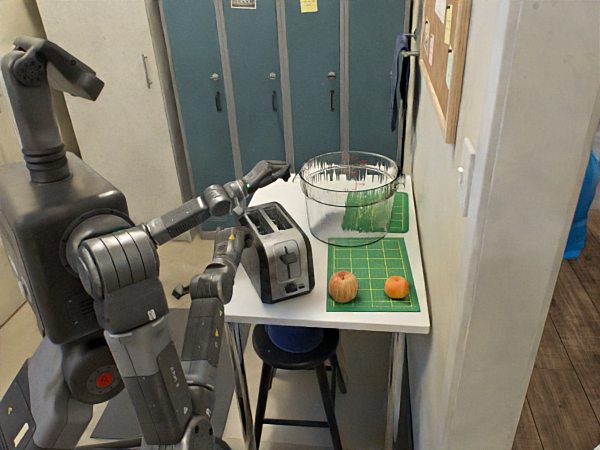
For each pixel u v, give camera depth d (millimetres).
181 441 764
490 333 777
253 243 1225
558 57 562
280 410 1875
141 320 711
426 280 1384
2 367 2143
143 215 2916
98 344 896
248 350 2164
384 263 1410
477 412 870
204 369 872
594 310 2289
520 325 761
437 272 1164
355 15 2245
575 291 2417
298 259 1228
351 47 2318
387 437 1480
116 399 1951
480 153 672
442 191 1121
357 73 2374
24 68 724
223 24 2347
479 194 670
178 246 2964
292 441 1754
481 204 673
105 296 688
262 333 1604
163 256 2874
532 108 594
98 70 2499
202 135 2655
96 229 732
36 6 2555
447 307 1000
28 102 756
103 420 1865
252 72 2444
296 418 1839
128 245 703
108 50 2439
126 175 2792
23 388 987
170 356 763
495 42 606
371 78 2377
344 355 2111
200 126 2630
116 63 2467
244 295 1314
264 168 1366
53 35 2440
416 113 1879
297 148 2615
